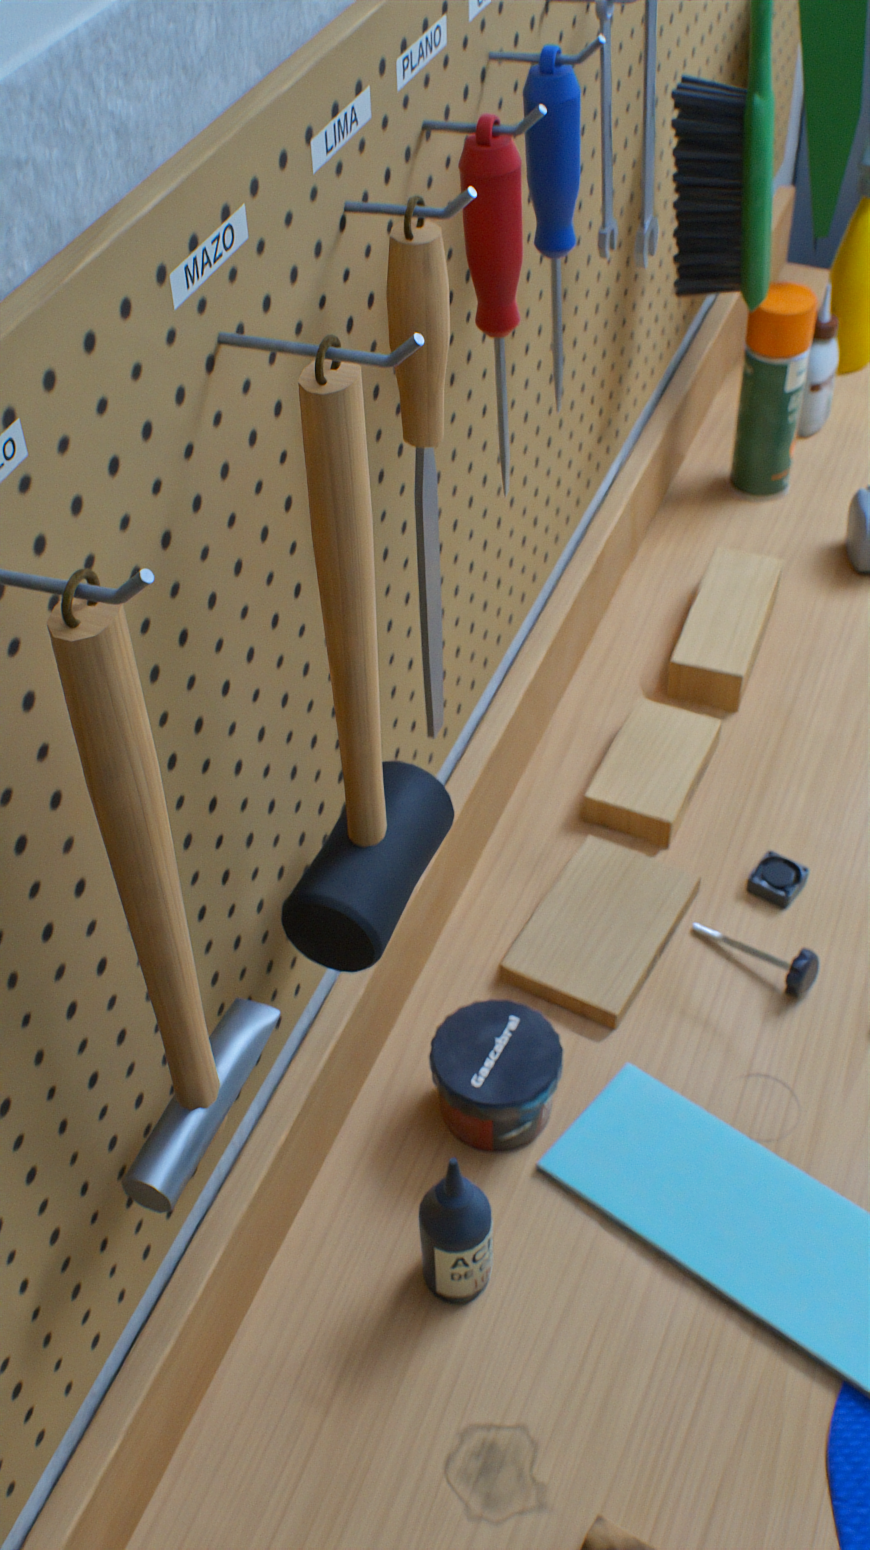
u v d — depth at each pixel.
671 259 1.324
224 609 0.695
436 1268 0.920
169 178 0.572
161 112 0.578
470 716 1.102
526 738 1.237
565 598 1.271
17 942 0.599
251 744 0.759
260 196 0.630
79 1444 0.805
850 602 1.402
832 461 1.554
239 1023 0.743
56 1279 0.705
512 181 0.762
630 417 1.328
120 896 0.610
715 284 1.216
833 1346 0.915
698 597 1.348
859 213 1.564
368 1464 0.884
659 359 1.376
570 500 1.211
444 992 1.112
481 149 0.751
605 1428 0.895
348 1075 1.018
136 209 0.555
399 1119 1.041
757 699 1.316
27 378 0.514
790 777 1.252
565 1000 1.093
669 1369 0.919
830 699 1.315
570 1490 0.872
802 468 1.546
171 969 0.637
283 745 0.797
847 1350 0.913
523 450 1.060
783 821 1.220
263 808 0.793
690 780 1.213
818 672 1.338
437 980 1.120
